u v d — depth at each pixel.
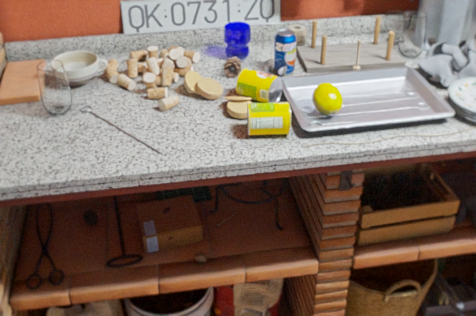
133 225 1.801
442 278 2.143
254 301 1.916
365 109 1.521
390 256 1.684
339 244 1.639
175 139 1.419
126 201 1.898
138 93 1.615
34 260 1.679
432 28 1.762
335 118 1.486
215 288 1.990
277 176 1.388
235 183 1.796
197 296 1.877
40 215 1.845
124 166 1.329
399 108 1.513
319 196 1.590
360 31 1.926
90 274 1.632
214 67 1.741
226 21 1.843
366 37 1.910
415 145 1.386
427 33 1.783
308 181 1.702
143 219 1.724
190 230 1.698
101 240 1.747
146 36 1.821
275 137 1.420
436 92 1.534
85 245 1.729
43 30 1.780
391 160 1.415
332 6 1.884
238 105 1.503
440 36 1.759
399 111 1.511
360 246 1.709
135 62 1.670
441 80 1.605
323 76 1.623
